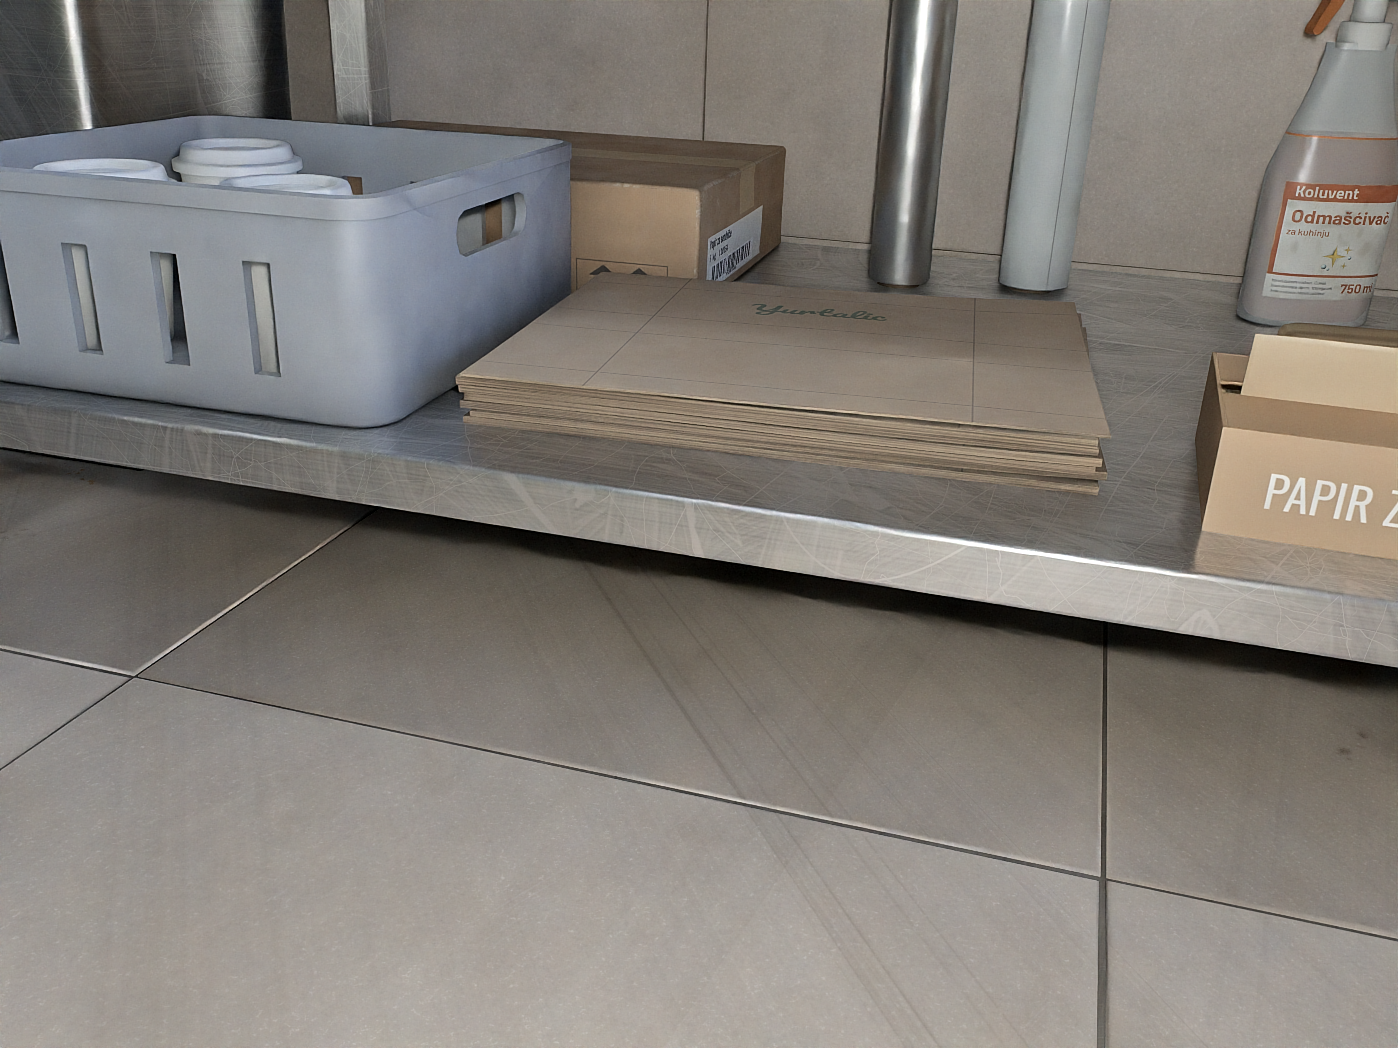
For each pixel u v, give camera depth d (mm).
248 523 1032
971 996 575
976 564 556
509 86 1236
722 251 966
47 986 559
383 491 634
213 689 794
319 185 727
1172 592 535
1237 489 560
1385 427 560
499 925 606
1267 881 655
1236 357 662
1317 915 632
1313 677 858
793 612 921
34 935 588
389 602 912
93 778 703
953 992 577
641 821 685
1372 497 543
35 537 993
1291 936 618
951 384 669
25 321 690
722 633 887
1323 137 892
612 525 602
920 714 796
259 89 1182
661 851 662
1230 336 910
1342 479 544
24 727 748
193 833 661
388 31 1252
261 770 716
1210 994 580
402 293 654
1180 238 1111
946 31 940
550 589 941
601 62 1201
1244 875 659
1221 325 940
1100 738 778
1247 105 1058
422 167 896
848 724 782
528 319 820
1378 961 604
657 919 614
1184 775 743
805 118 1166
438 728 761
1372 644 518
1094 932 617
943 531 561
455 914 612
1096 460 600
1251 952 606
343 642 855
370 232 623
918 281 1013
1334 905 640
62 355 691
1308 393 589
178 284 914
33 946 581
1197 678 851
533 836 670
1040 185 978
